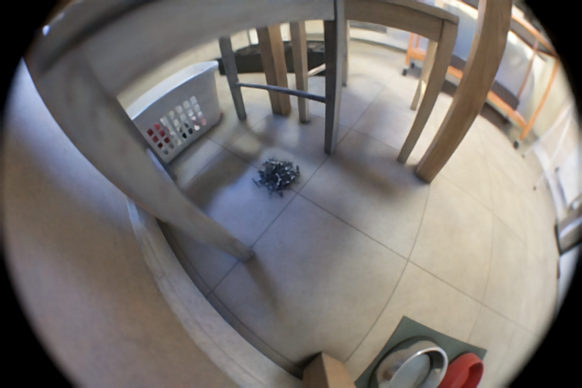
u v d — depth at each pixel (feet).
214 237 0.718
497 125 1.854
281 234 1.253
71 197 0.383
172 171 1.641
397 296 0.863
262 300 0.982
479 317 0.478
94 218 0.533
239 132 2.045
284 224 1.298
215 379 0.354
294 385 0.519
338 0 0.547
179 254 1.208
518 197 0.894
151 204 0.390
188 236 1.303
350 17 0.798
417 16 0.501
